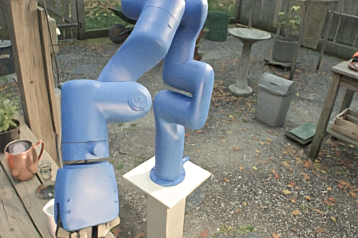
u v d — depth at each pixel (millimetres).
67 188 463
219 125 2970
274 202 2085
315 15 4823
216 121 3038
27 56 1077
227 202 2036
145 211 1895
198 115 853
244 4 7706
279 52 4713
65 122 483
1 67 3454
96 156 486
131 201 1950
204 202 2017
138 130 2725
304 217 1985
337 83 2302
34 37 1070
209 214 1927
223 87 3859
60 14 4717
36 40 1080
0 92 3129
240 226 1859
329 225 1938
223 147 2625
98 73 3871
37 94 1158
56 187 476
